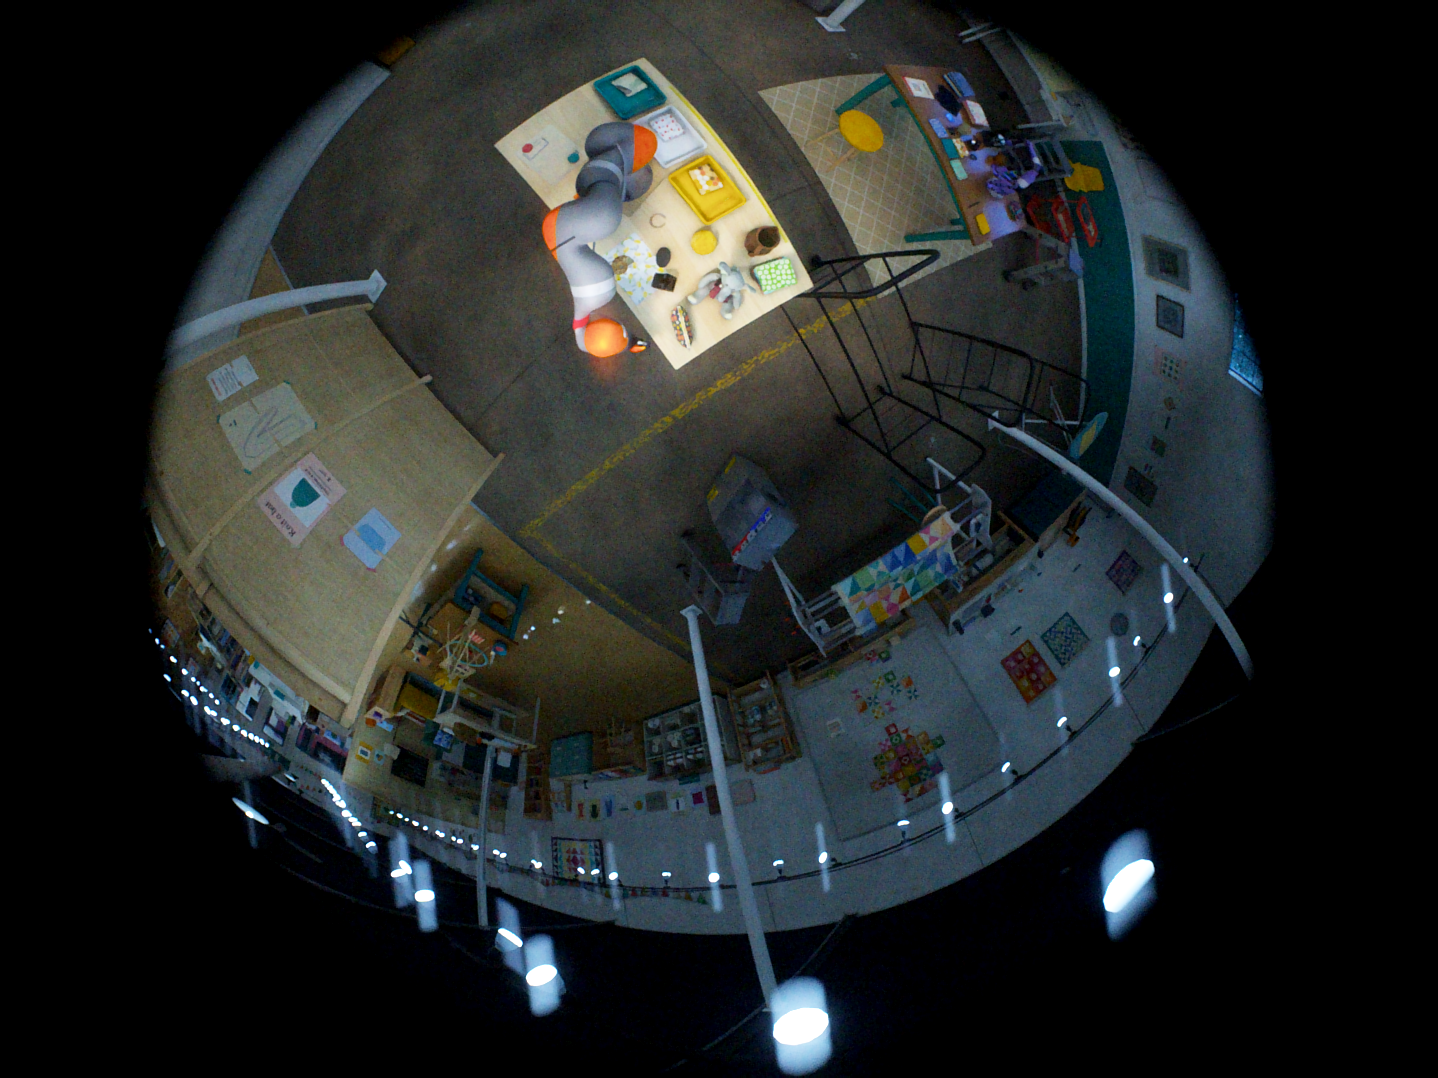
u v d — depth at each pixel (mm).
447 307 1570
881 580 2470
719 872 3031
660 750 4860
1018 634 3170
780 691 4843
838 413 2593
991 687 3011
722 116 1139
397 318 1469
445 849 4815
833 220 1672
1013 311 2117
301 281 832
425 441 1569
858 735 3687
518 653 3780
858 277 1942
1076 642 2444
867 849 2464
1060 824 1059
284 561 543
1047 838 1022
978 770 2384
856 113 863
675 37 602
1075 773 1428
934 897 1385
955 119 628
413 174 844
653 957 1444
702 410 2411
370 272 1165
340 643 670
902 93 593
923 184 1434
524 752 6348
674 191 979
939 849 1955
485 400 2031
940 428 2836
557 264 1626
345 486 946
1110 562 2537
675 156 871
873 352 2311
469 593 2613
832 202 1586
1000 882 906
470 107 653
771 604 3905
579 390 2157
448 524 1506
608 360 2078
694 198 1008
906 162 1324
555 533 2809
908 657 4031
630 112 692
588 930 2180
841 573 3816
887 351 2316
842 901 2014
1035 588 3339
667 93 648
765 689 5056
